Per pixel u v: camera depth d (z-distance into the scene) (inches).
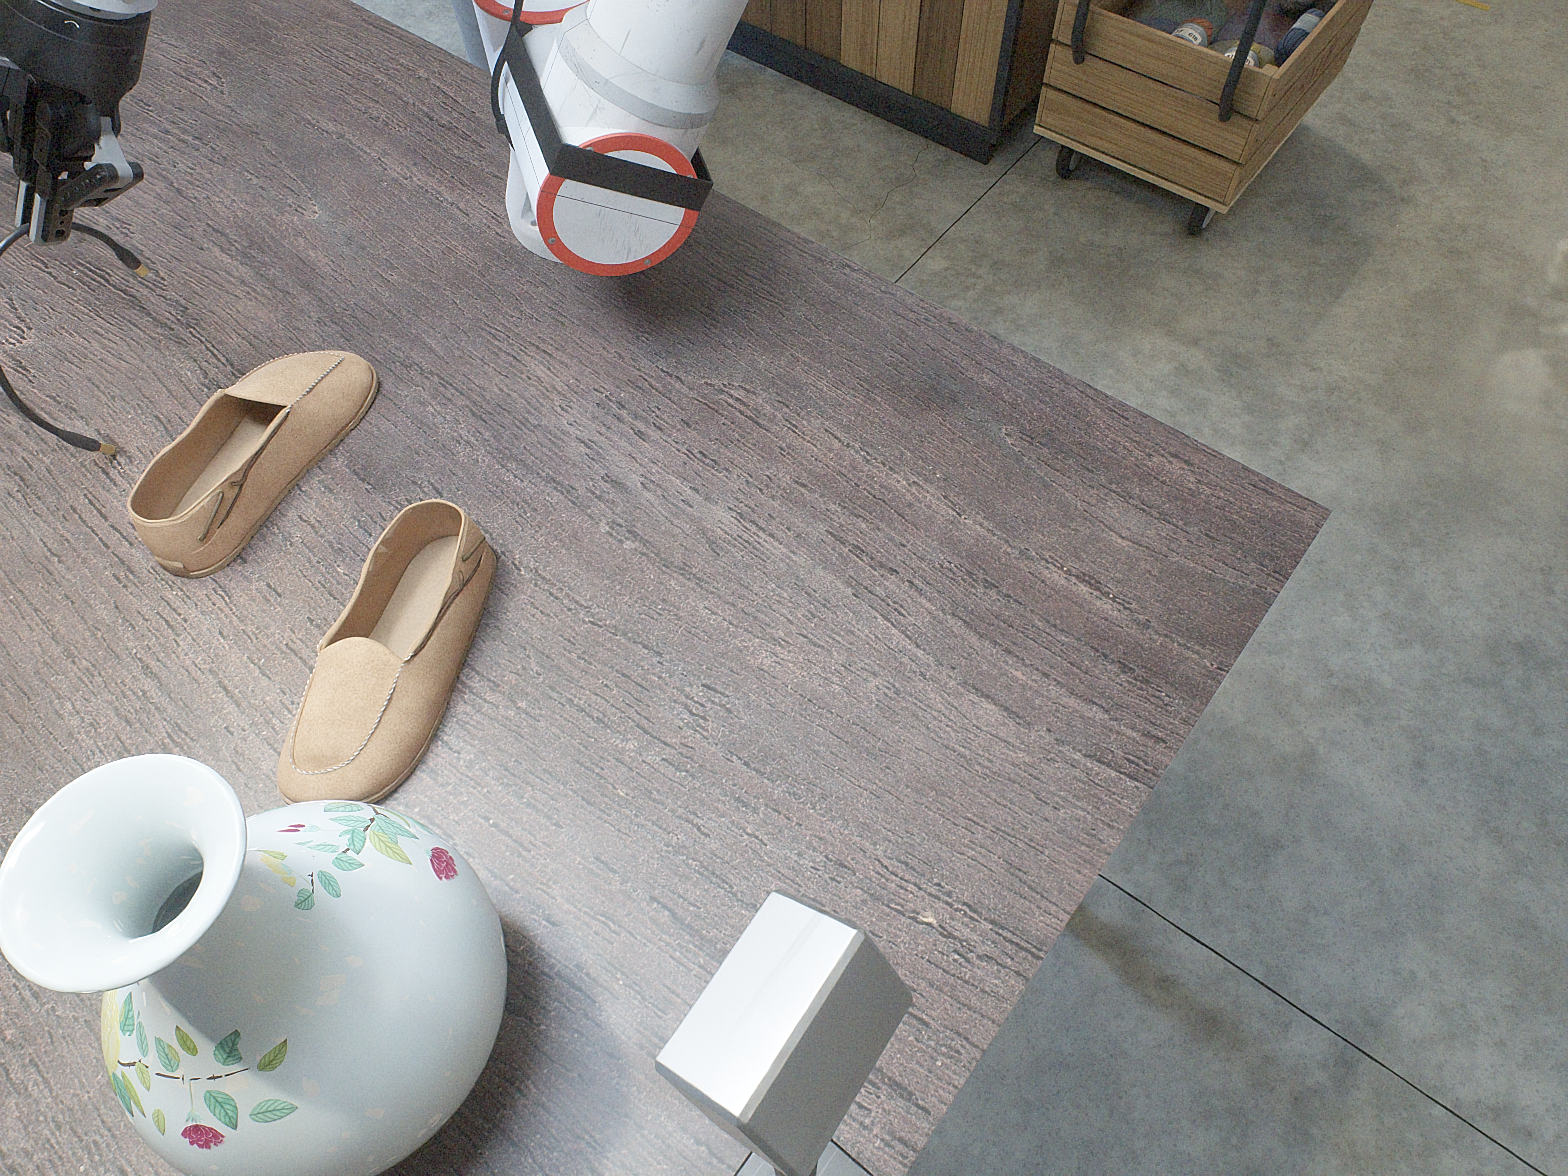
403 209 39.83
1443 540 74.76
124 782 16.45
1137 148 86.06
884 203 93.97
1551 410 80.73
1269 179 94.94
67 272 38.30
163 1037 18.25
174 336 36.57
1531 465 78.06
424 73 44.23
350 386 33.90
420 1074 19.80
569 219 30.33
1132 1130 55.85
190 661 29.99
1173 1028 58.41
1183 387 82.41
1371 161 96.03
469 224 39.34
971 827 27.19
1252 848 63.55
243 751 28.55
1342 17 82.68
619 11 27.55
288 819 21.13
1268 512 32.14
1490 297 86.99
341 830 20.94
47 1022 25.04
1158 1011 58.88
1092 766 28.00
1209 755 66.66
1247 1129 55.80
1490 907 61.57
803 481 32.98
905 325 36.38
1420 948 60.44
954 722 28.71
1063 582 30.96
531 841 27.15
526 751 28.44
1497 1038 57.93
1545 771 65.81
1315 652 70.31
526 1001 25.14
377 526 32.32
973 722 28.70
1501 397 81.46
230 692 29.47
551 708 29.08
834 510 32.40
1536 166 95.37
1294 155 96.60
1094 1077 57.19
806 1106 8.17
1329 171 95.39
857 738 28.50
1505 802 64.82
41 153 26.97
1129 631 30.08
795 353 35.78
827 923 8.57
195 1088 18.41
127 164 26.94
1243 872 62.82
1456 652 70.17
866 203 94.00
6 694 29.53
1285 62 76.78
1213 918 61.46
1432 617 71.56
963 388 34.87
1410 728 67.42
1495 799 64.92
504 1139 23.64
